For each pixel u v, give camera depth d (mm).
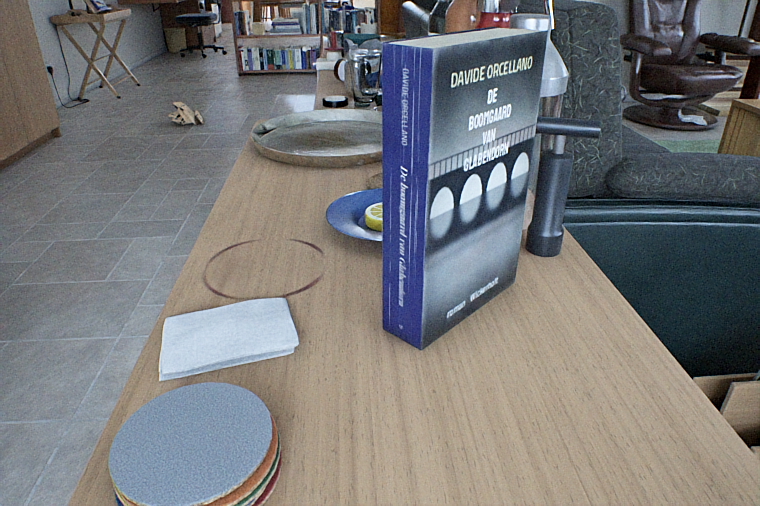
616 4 3843
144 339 1551
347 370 398
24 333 1575
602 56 965
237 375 393
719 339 1237
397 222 383
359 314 461
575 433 342
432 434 343
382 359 409
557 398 370
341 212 608
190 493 272
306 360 408
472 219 407
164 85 4840
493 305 472
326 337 433
